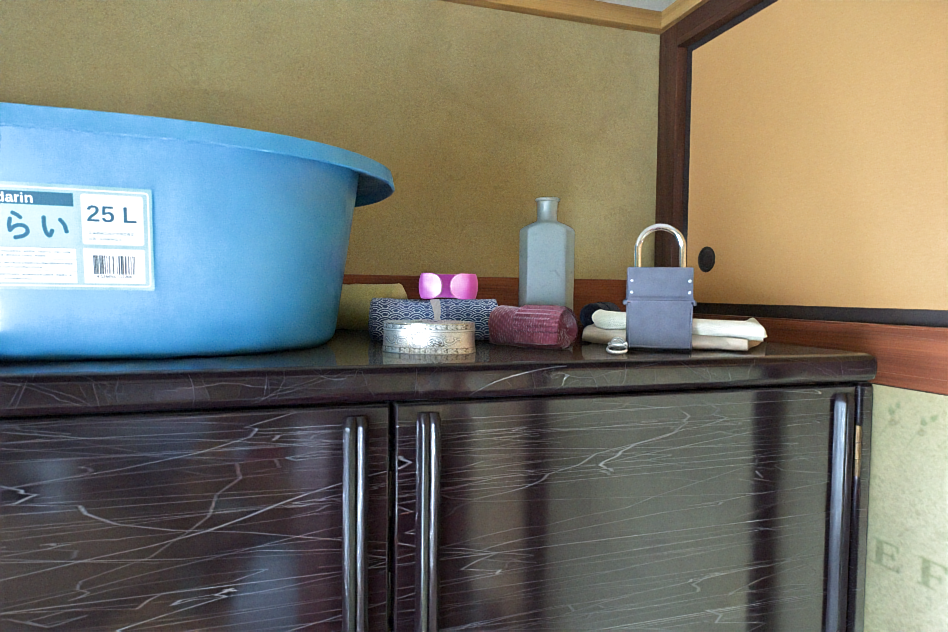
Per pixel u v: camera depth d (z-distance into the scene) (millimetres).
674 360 569
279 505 474
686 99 1167
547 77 1150
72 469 432
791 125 924
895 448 803
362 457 482
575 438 547
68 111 437
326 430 482
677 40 1159
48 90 916
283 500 475
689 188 1160
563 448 544
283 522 476
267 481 471
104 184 469
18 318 467
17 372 422
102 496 438
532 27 1137
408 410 501
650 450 570
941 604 746
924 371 708
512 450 530
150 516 448
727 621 605
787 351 653
